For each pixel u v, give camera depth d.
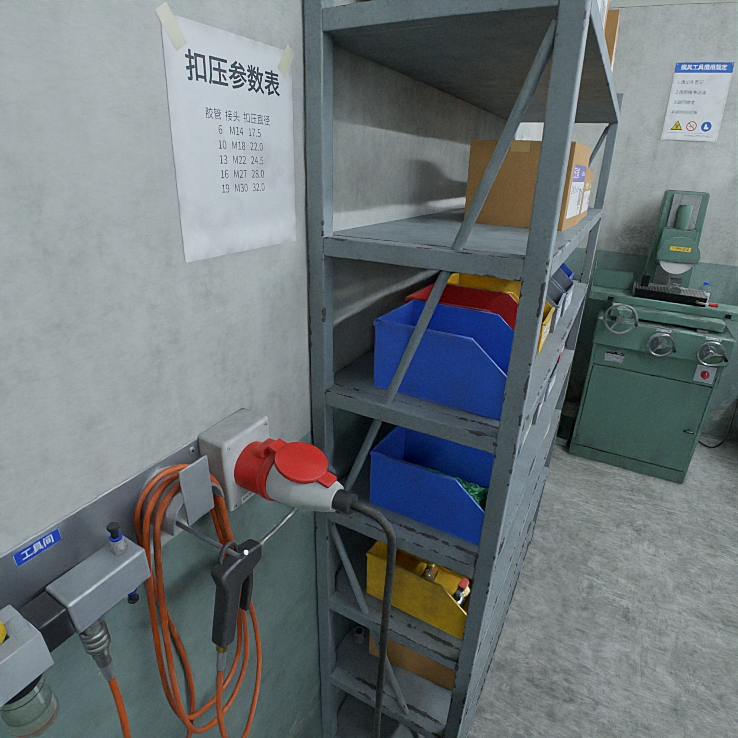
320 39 0.597
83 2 0.366
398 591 0.968
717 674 1.533
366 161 0.826
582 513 2.327
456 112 1.156
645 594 1.862
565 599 1.843
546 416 1.263
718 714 1.406
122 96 0.417
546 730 1.381
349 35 0.608
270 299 0.674
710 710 1.419
